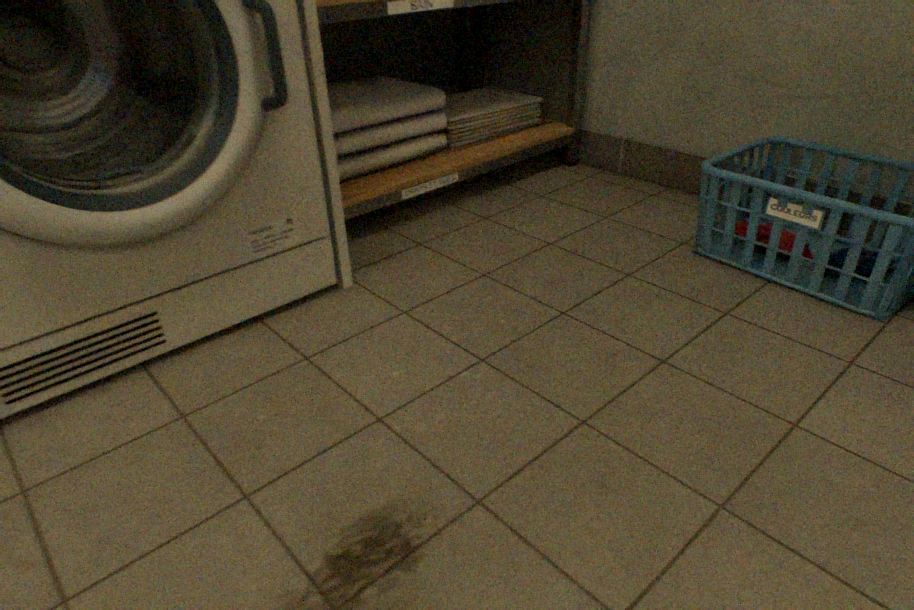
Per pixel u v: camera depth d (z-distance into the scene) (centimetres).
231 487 75.5
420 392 90.3
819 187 128.3
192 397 90.7
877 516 69.3
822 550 65.7
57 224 76.5
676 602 61.1
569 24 164.0
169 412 87.9
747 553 65.7
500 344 100.3
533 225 140.7
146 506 73.3
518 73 183.3
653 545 66.8
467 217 145.7
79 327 87.6
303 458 79.4
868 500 71.3
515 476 75.8
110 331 90.7
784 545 66.4
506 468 77.0
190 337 99.9
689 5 138.9
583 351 98.0
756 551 65.9
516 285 117.0
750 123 138.4
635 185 161.0
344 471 77.3
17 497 75.1
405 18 174.4
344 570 65.1
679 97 148.6
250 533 69.6
